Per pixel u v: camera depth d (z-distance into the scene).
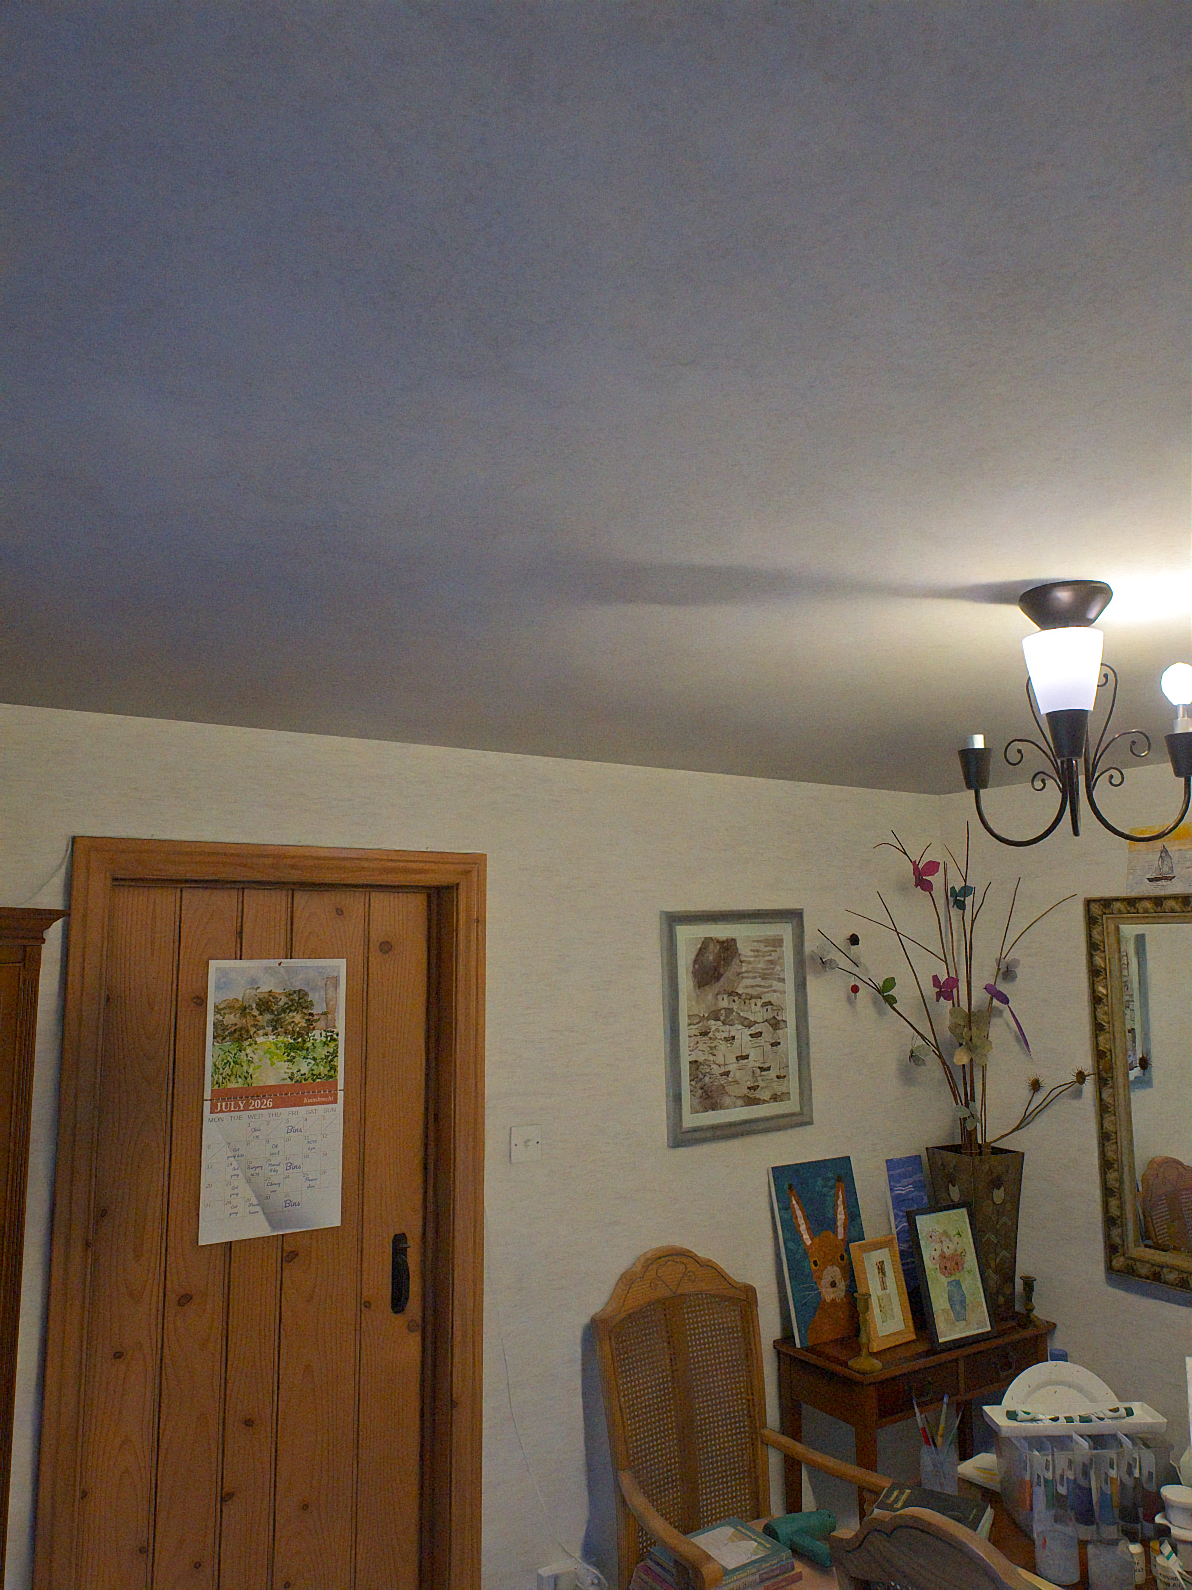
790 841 3.354
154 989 2.460
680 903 3.112
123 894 2.448
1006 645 1.860
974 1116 3.258
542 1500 2.608
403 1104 2.734
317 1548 2.511
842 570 1.484
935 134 0.686
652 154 0.702
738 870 3.235
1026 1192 3.358
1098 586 1.528
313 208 0.752
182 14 0.595
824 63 0.630
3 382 0.981
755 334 0.910
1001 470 1.173
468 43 0.615
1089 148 0.699
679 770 3.161
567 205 0.750
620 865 3.019
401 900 2.790
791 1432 3.033
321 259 0.808
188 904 2.518
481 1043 2.720
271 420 1.054
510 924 2.822
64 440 1.093
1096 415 1.052
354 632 1.765
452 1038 2.705
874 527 1.331
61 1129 2.216
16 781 2.261
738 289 0.847
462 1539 2.562
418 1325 2.692
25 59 0.625
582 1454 2.764
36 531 1.331
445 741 2.705
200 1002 2.508
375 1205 2.669
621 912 3.004
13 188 0.731
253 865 2.480
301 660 1.936
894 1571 1.601
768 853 3.303
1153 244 0.795
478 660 1.941
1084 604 1.535
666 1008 3.025
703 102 0.659
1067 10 0.595
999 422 1.065
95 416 1.044
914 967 3.576
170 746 2.429
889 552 1.417
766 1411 3.075
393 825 2.684
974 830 3.601
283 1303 2.531
